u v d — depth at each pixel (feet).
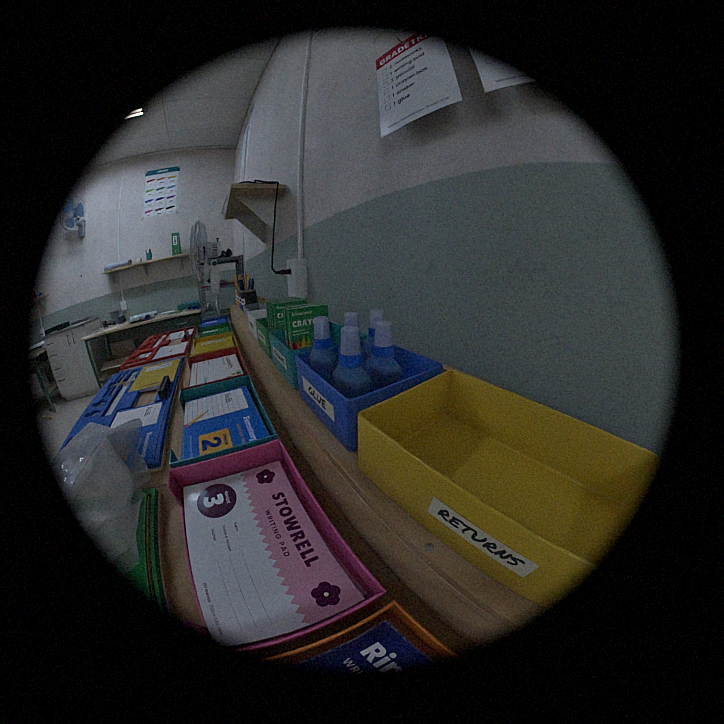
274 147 2.391
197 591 0.309
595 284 0.413
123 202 4.811
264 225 3.183
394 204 1.019
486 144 0.536
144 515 0.478
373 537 0.534
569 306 0.505
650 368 0.280
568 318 0.515
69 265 3.978
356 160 1.147
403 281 1.112
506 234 0.625
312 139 1.511
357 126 1.035
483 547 0.263
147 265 6.456
